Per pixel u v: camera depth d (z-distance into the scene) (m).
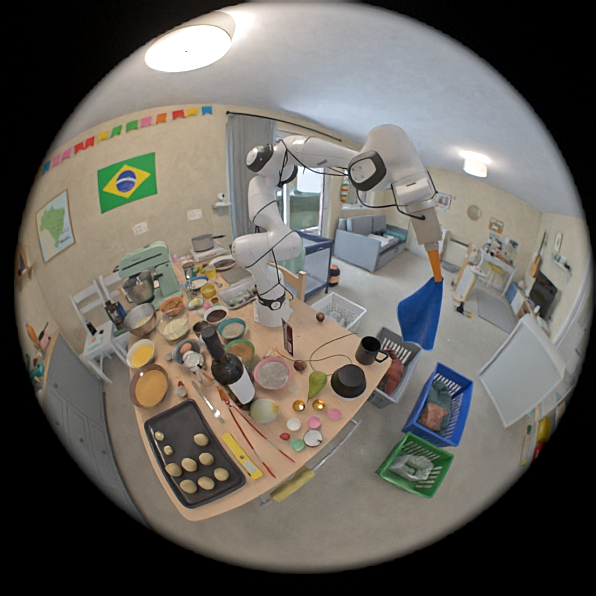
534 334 0.448
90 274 0.759
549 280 0.715
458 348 1.357
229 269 1.183
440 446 0.547
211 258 1.364
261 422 0.350
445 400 0.846
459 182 2.466
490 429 0.490
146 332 0.563
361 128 1.730
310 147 0.393
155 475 0.331
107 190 0.652
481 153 0.978
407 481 0.456
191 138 1.000
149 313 0.672
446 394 0.869
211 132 1.092
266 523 0.274
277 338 0.670
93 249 0.732
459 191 2.567
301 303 0.870
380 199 4.005
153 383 0.390
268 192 0.559
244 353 0.551
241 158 1.403
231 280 1.003
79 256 0.613
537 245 1.229
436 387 0.948
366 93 0.817
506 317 1.632
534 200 0.848
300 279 0.884
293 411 0.421
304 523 0.293
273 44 0.266
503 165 0.835
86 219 0.578
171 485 0.131
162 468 0.167
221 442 0.310
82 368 0.471
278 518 0.320
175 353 0.502
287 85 0.795
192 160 1.132
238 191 1.561
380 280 2.609
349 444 0.783
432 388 0.958
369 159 0.278
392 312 1.939
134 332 0.514
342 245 2.994
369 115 1.268
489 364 0.896
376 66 0.411
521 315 1.420
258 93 0.889
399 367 1.130
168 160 0.969
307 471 0.291
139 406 0.290
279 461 0.288
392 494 0.403
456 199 2.711
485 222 2.344
